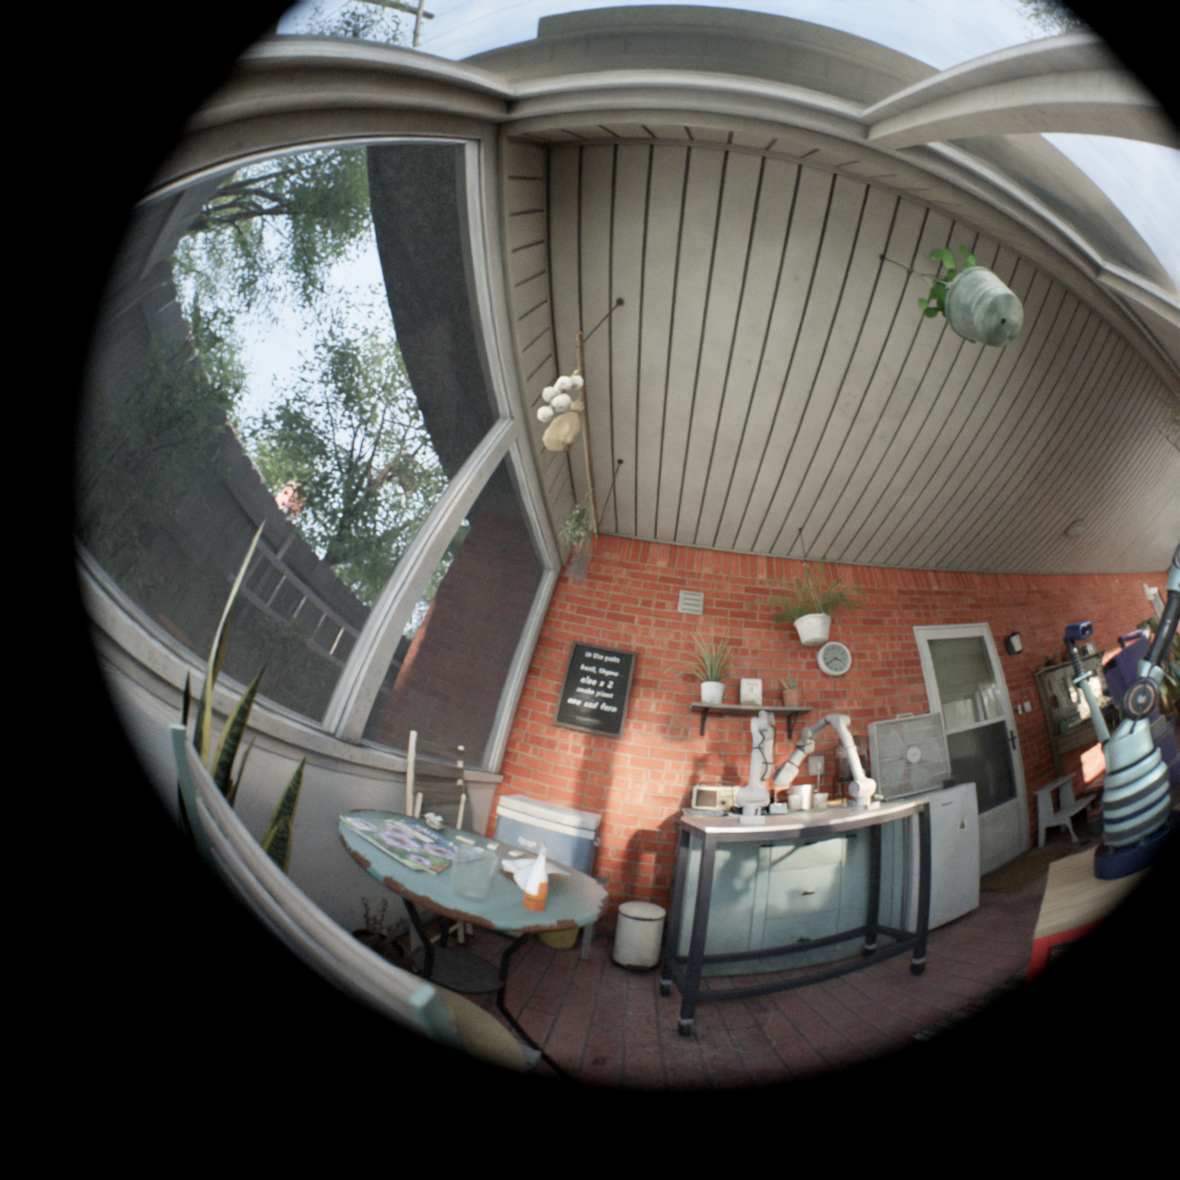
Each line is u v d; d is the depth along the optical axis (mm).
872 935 548
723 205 1200
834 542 2572
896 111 452
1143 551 2312
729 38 355
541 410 931
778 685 1998
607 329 1644
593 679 1922
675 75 578
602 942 738
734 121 732
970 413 1680
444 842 417
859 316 1447
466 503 1196
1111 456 1574
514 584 1777
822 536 2535
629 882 1078
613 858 1176
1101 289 701
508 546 1676
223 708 189
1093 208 330
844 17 201
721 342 1640
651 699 1888
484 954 400
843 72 397
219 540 1086
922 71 271
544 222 1264
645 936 681
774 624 2318
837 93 520
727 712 1828
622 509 2543
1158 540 2115
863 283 1336
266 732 271
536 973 386
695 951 441
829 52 330
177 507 188
